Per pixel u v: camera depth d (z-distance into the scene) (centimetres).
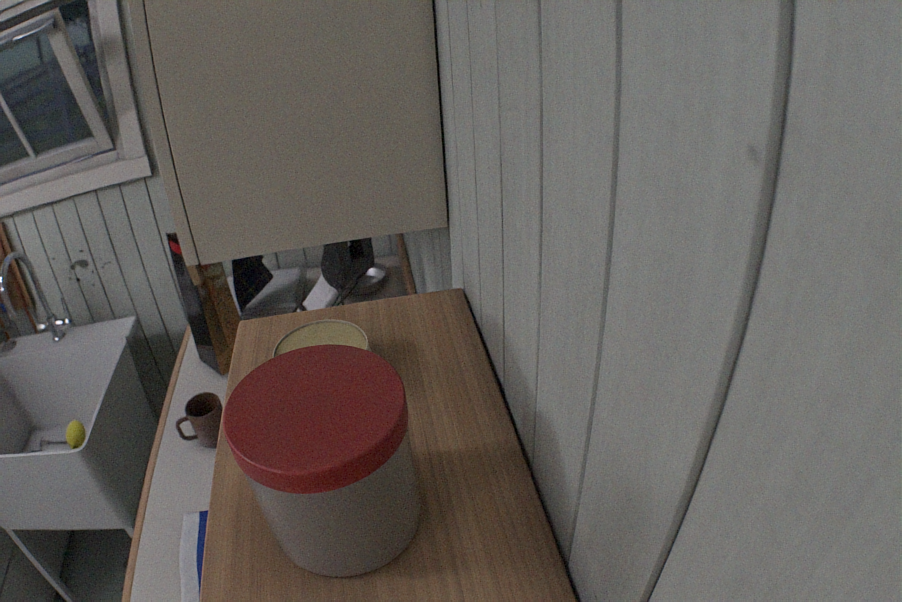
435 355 54.9
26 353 152.6
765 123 11.9
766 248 12.8
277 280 159.4
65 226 153.4
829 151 9.8
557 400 34.1
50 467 119.4
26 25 100.7
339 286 112.0
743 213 13.6
